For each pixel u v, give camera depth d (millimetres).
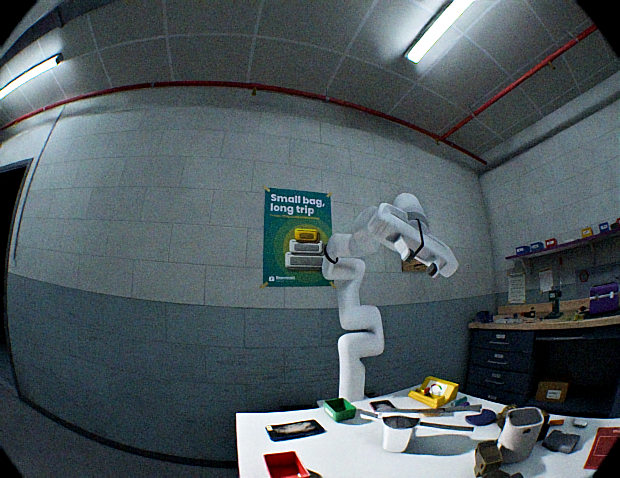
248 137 1436
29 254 802
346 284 905
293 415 600
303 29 989
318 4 798
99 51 715
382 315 1463
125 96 1215
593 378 514
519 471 137
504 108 1290
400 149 1807
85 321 922
